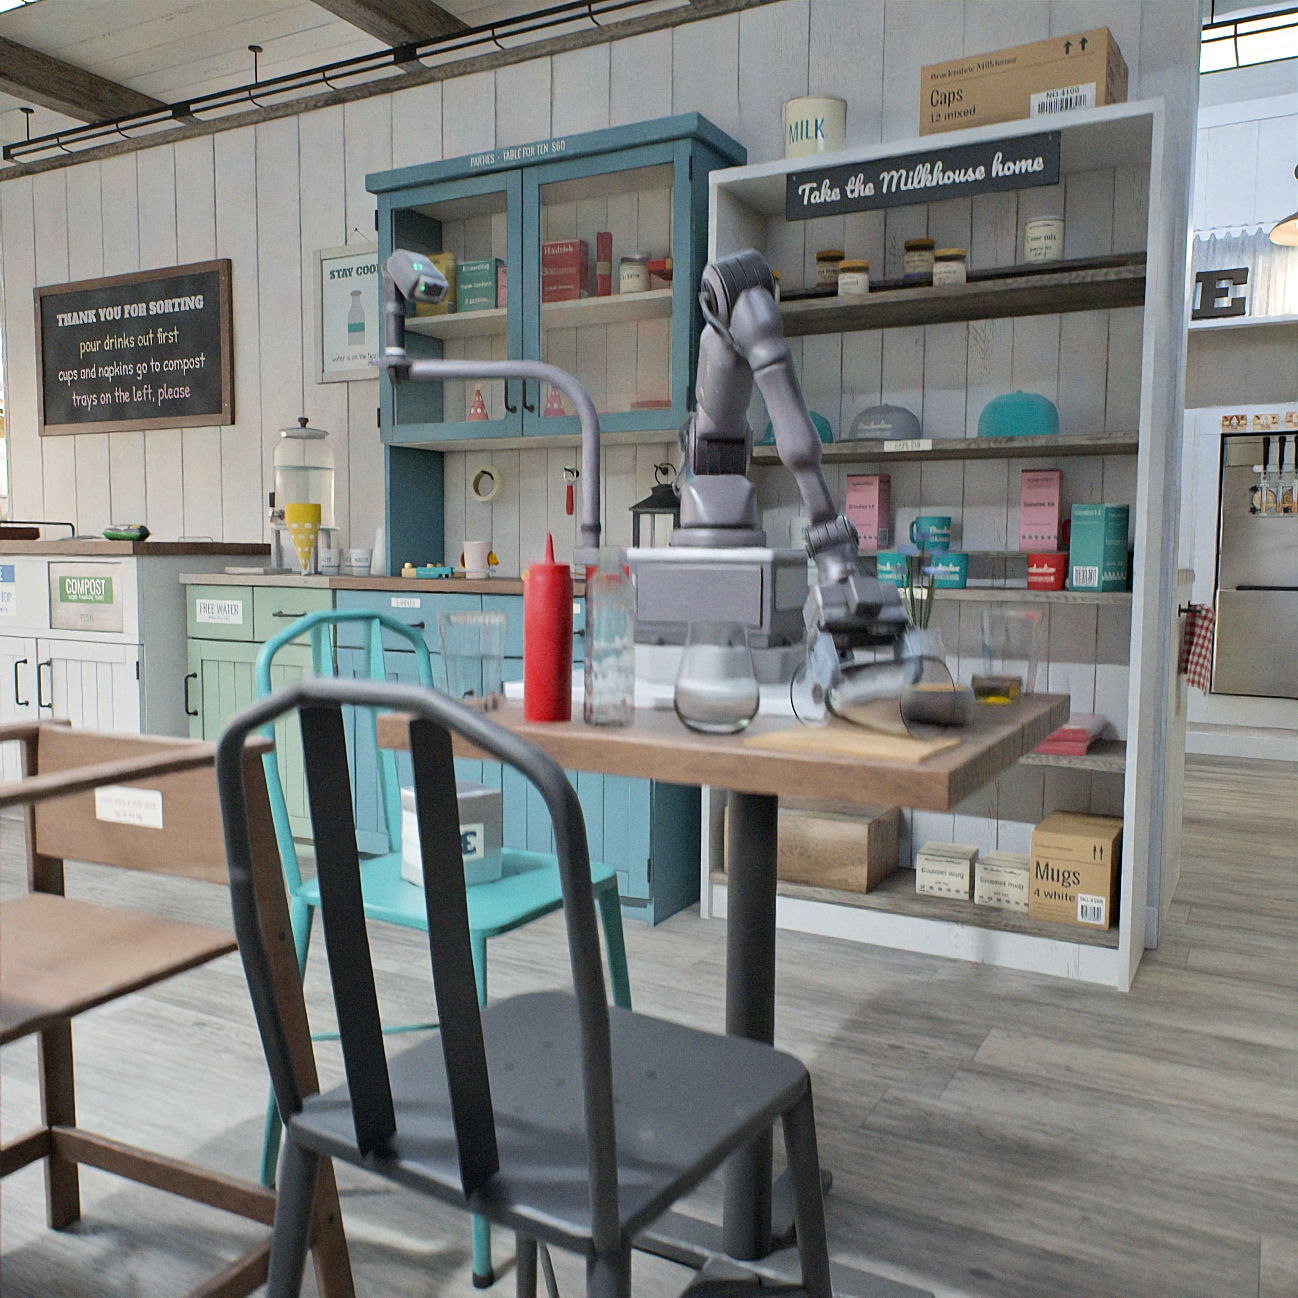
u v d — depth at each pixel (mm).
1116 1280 1528
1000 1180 1767
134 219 4370
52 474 4694
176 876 1382
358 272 3861
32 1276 1521
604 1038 787
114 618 3685
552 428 3188
